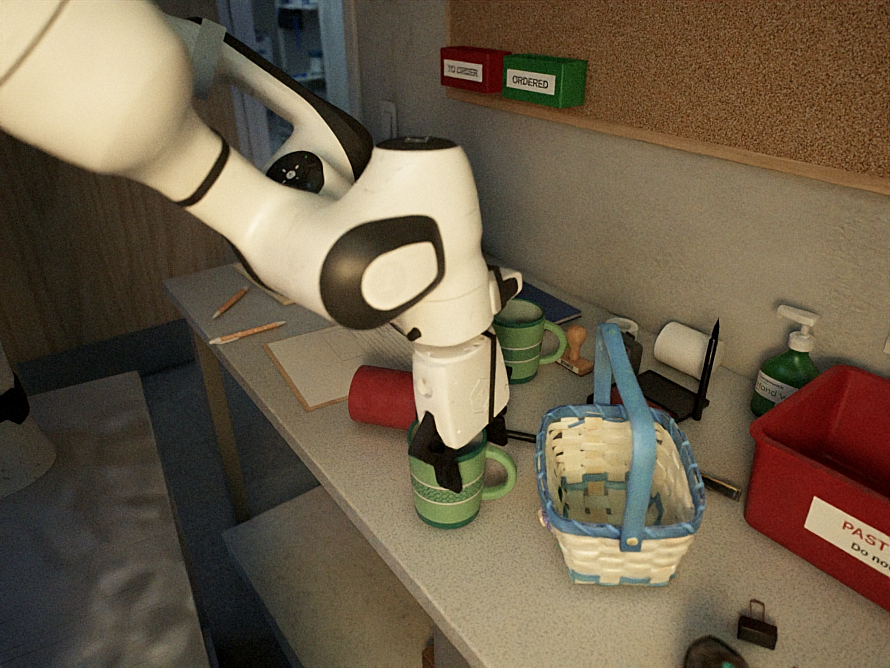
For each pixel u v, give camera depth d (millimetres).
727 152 927
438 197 520
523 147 1284
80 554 825
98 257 2421
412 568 700
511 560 708
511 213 1373
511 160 1324
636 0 972
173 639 718
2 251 2231
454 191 526
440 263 522
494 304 609
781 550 716
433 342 590
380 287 494
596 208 1177
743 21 854
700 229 1016
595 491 789
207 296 1296
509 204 1370
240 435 2357
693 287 1058
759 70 856
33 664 694
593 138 1135
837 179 819
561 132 1191
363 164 785
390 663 1319
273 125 7164
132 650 707
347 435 902
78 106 334
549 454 744
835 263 865
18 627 734
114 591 775
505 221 1397
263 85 740
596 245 1203
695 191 1003
